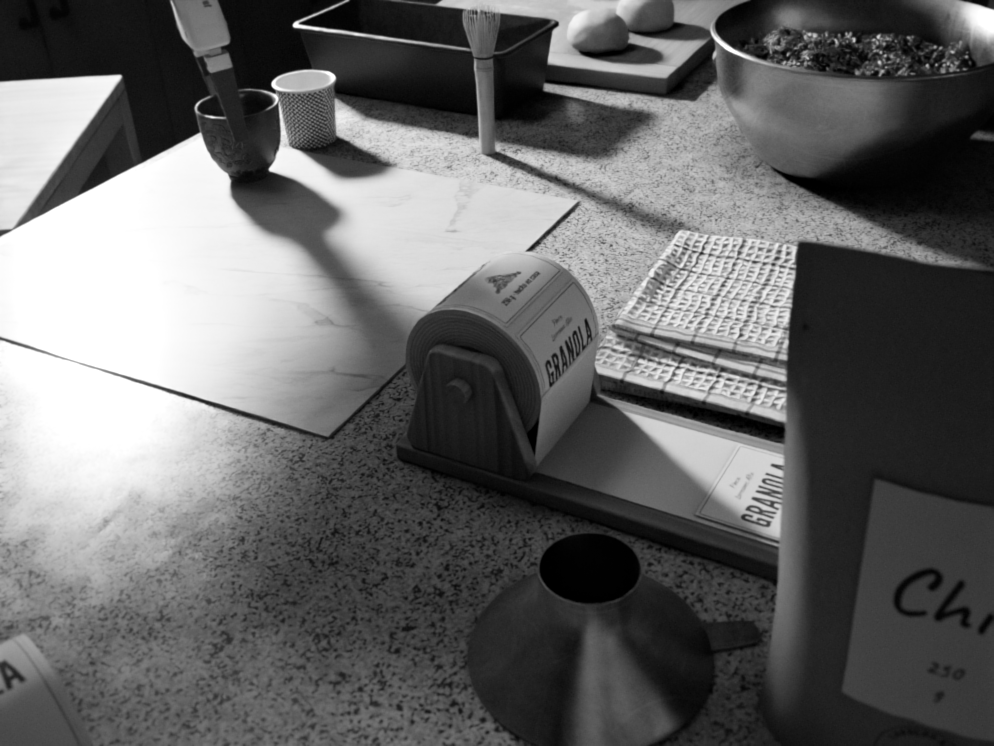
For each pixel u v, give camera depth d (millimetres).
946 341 379
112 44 2533
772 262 802
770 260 803
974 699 406
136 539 621
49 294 863
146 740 505
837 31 1086
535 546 603
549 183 1006
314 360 766
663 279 786
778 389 692
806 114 900
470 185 1004
